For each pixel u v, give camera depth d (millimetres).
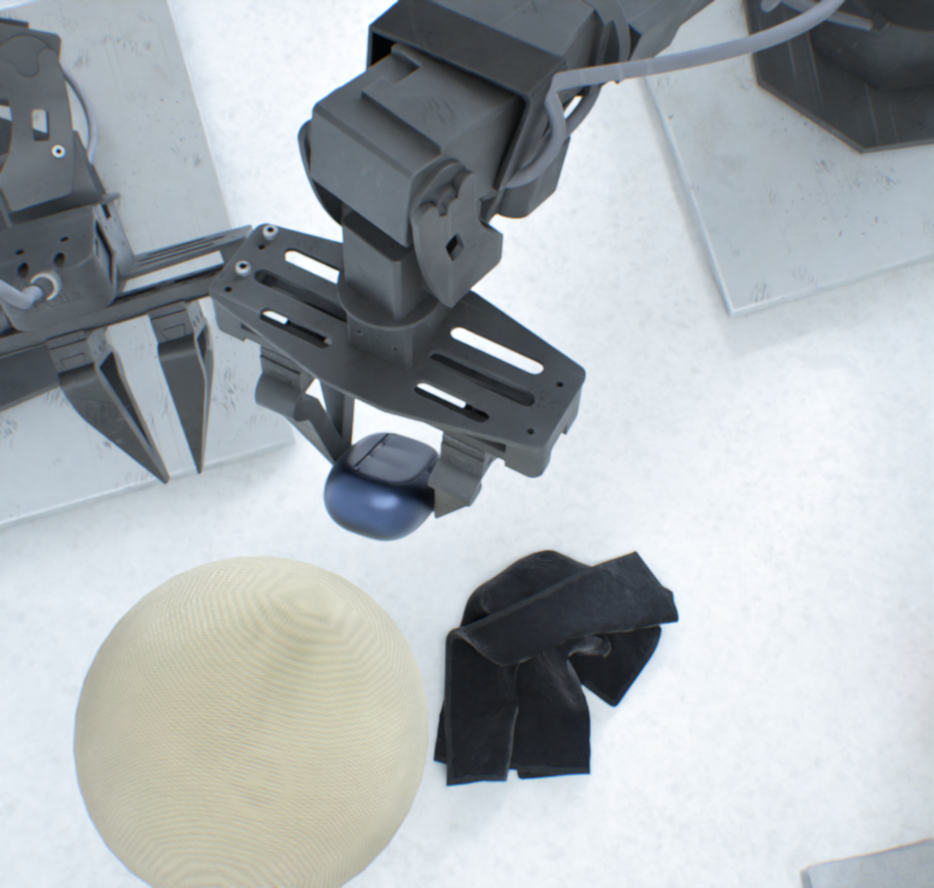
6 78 702
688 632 972
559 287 1026
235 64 1064
